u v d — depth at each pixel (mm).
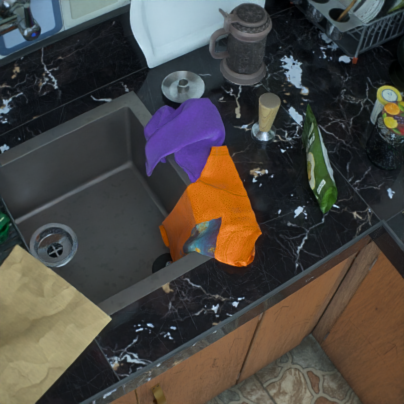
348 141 1333
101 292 1354
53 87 1367
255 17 1279
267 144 1319
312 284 1368
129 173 1514
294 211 1237
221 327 1114
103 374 1051
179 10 1381
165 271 1157
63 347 1068
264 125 1280
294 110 1371
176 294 1136
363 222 1230
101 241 1420
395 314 1389
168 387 1359
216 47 1461
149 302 1125
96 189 1488
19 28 1083
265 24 1281
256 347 1543
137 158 1480
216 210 1207
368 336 1558
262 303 1149
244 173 1278
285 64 1443
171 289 1140
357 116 1371
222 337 1278
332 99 1394
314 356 1873
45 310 1105
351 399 1801
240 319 1147
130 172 1516
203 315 1117
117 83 1391
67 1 1214
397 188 1276
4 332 1088
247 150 1308
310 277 1210
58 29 1261
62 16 1243
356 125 1358
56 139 1306
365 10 1388
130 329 1097
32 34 1082
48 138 1303
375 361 1582
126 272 1381
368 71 1447
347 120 1364
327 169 1152
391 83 1432
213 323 1109
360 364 1673
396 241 1216
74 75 1377
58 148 1333
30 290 1133
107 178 1504
